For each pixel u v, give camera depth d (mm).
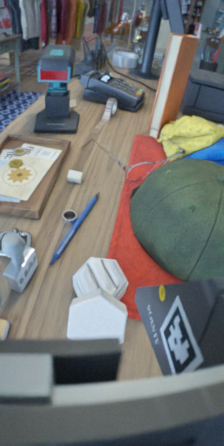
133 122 571
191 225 263
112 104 544
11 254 217
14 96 2713
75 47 3642
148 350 240
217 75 641
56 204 357
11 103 2566
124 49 1221
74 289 274
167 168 309
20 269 239
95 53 825
